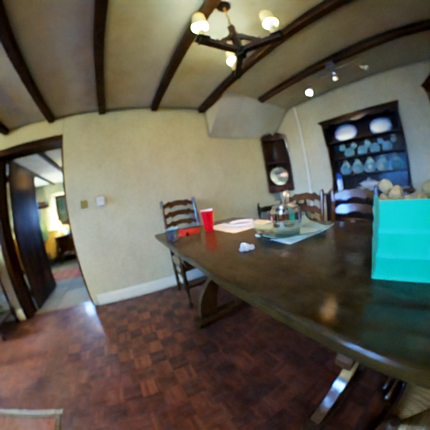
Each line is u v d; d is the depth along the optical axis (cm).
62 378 59.5
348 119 143.4
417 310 14.1
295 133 233.4
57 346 88.3
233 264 56.5
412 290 18.7
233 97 185.5
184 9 59.6
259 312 131.4
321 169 212.5
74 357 81.8
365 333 16.5
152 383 71.2
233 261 59.2
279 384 62.5
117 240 176.0
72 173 148.6
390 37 43.4
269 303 32.4
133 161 180.1
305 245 61.1
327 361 66.4
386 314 17.6
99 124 157.3
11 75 46.4
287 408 47.1
